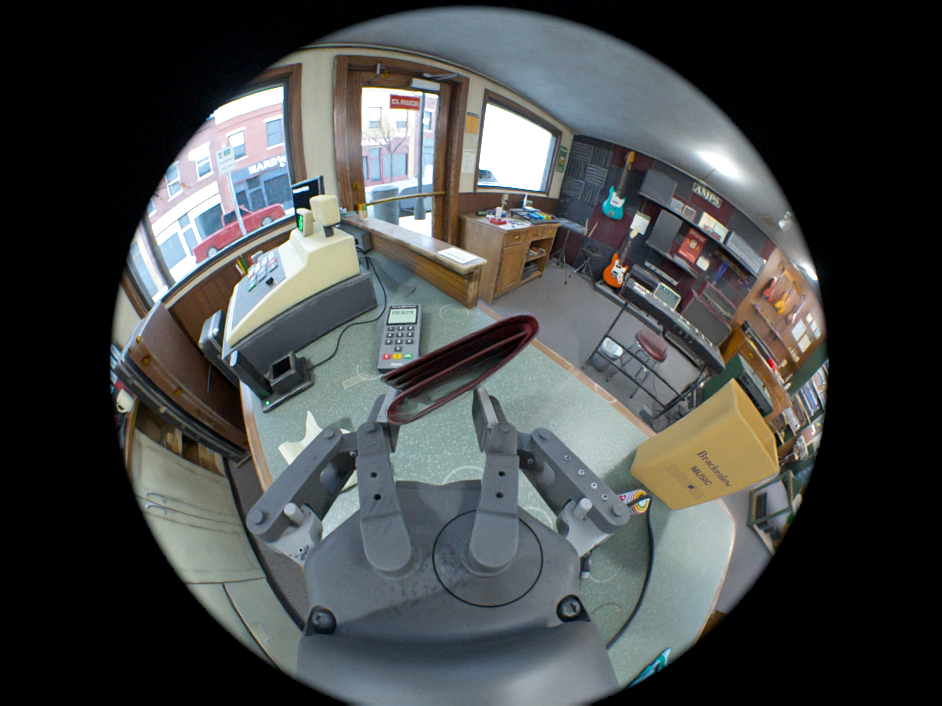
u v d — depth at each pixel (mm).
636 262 2307
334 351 419
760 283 885
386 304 534
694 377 1831
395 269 661
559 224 2014
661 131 579
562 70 396
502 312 2060
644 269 2086
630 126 796
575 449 333
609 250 2520
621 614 132
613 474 303
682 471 208
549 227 1955
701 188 986
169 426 426
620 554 209
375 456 68
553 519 258
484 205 1795
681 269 1827
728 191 612
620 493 279
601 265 2752
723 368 762
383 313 509
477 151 1269
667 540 206
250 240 659
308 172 661
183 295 429
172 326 378
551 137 1657
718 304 1397
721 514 201
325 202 268
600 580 185
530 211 1858
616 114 710
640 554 201
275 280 314
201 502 369
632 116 614
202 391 552
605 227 2356
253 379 268
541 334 1916
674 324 965
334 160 713
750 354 1120
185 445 581
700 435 173
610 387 1599
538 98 923
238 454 809
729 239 963
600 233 2467
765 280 797
